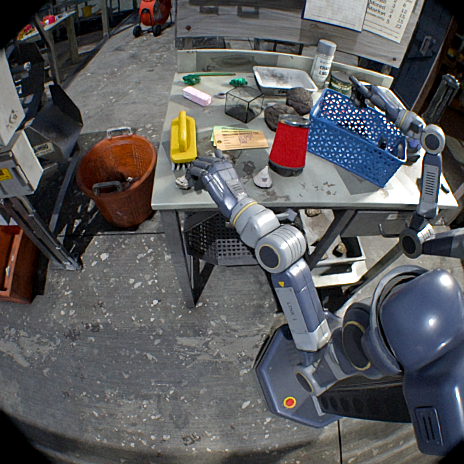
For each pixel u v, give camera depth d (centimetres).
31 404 87.3
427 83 198.2
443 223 180.5
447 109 315.4
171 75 245.6
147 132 194.6
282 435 102.1
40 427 81.3
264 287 141.9
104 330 119.7
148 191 139.3
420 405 16.7
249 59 87.9
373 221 75.9
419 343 19.4
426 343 19.1
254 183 63.8
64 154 105.4
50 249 121.2
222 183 49.3
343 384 79.2
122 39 315.1
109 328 120.8
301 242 46.8
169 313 129.4
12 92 42.7
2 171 55.3
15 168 56.2
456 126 288.0
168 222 67.1
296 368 53.0
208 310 132.6
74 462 75.6
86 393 100.5
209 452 94.6
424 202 59.1
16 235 137.2
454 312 18.9
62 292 125.7
